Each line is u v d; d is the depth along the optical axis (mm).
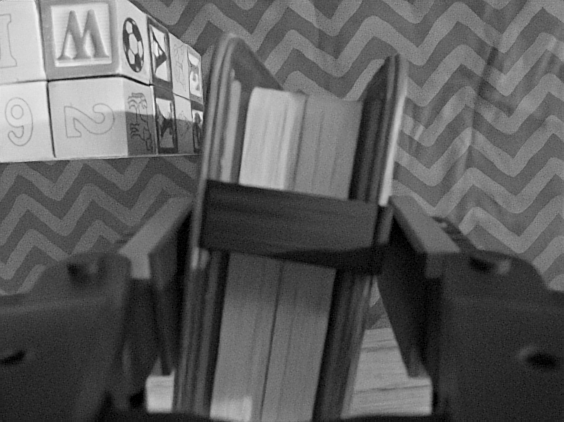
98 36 179
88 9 179
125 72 184
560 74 276
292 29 288
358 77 288
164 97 225
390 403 316
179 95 250
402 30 282
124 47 183
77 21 180
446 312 52
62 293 59
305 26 287
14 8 179
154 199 311
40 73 182
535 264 293
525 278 60
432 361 69
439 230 81
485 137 286
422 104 287
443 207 294
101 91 181
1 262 329
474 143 287
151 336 75
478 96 283
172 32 295
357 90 289
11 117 186
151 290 75
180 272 87
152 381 331
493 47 278
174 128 238
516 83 279
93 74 181
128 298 62
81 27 180
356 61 287
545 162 284
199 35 294
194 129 279
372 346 311
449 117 286
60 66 182
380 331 309
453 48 280
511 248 293
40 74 182
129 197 313
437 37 280
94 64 181
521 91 280
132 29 191
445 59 282
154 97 211
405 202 98
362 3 282
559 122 280
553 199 287
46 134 186
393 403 315
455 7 277
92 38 180
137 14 197
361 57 286
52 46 181
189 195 309
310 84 291
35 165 317
